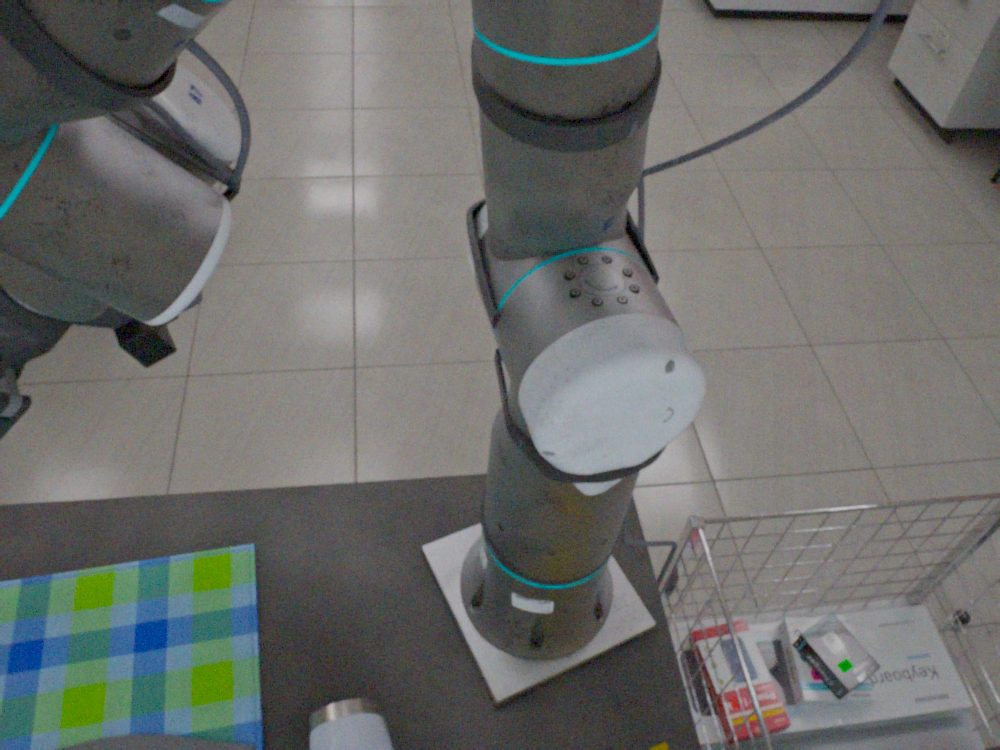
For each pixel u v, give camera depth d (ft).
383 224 8.659
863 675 3.729
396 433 6.823
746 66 11.665
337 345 7.445
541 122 1.406
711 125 10.484
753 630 4.108
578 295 1.646
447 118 10.149
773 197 9.499
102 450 6.501
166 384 7.002
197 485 6.349
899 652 4.075
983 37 9.528
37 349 2.016
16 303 1.911
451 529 2.896
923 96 10.709
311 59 10.928
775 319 8.090
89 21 1.100
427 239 8.544
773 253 8.792
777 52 12.050
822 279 8.557
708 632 3.982
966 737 3.931
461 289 8.063
